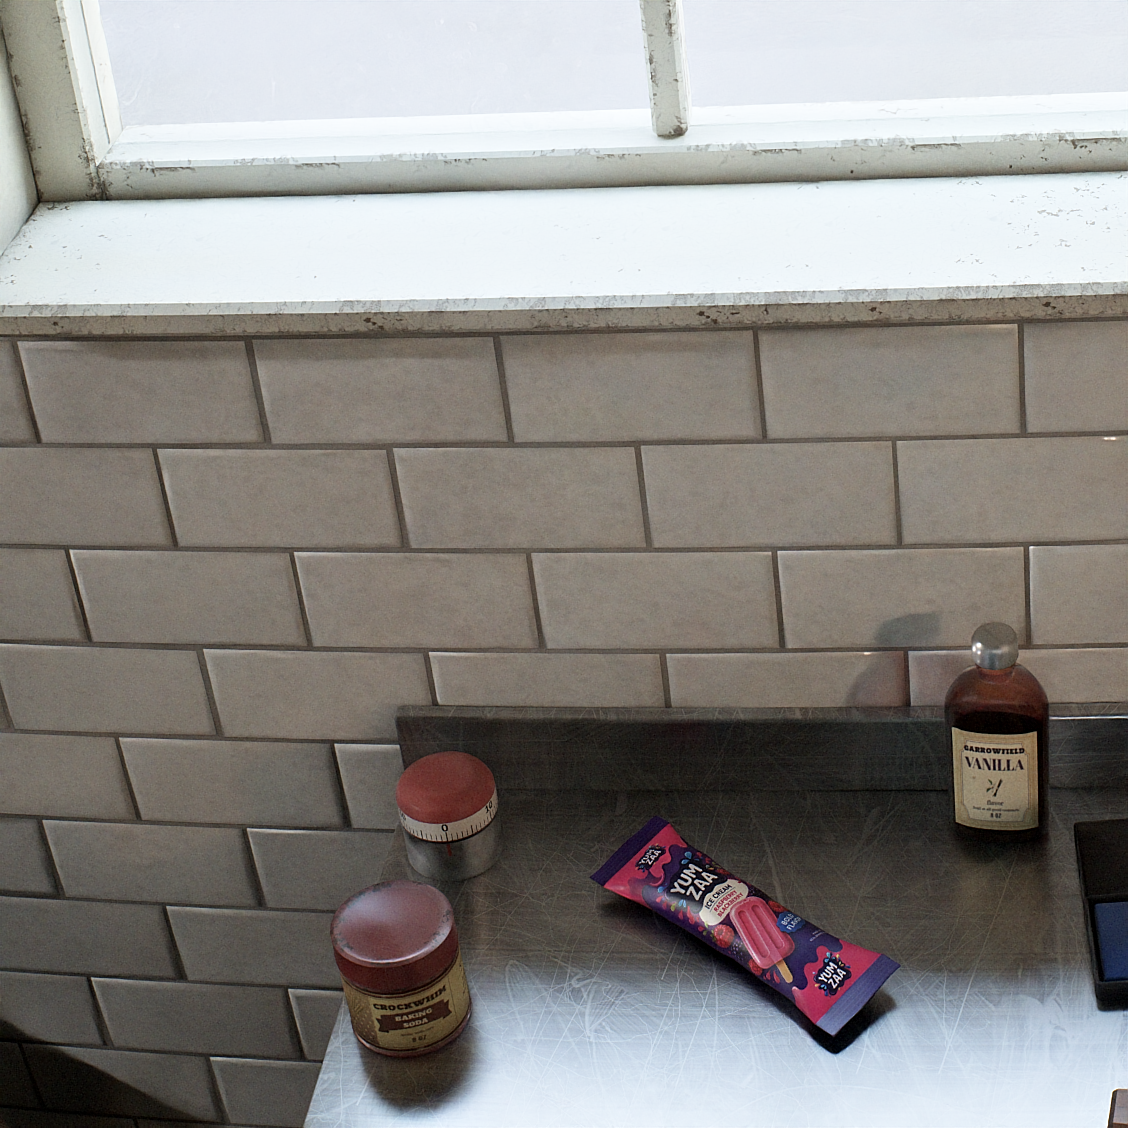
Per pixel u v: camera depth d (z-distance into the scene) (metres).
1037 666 1.419
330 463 1.409
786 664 1.436
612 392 1.367
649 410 1.370
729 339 1.345
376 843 1.533
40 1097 1.687
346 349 1.374
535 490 1.401
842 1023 1.259
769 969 1.291
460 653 1.460
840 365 1.345
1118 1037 1.245
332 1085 1.257
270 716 1.497
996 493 1.370
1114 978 1.269
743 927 1.314
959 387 1.343
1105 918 1.313
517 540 1.418
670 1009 1.296
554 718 1.455
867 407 1.354
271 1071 1.641
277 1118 1.662
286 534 1.434
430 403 1.384
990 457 1.360
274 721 1.498
